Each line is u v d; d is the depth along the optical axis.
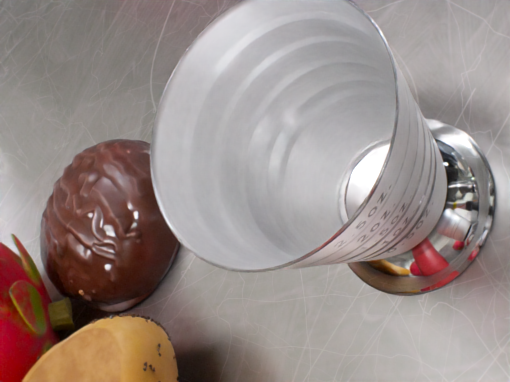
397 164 0.163
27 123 0.322
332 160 0.224
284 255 0.193
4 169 0.324
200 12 0.287
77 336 0.226
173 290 0.265
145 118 0.289
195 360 0.255
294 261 0.163
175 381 0.236
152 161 0.189
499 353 0.206
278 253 0.193
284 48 0.197
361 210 0.158
